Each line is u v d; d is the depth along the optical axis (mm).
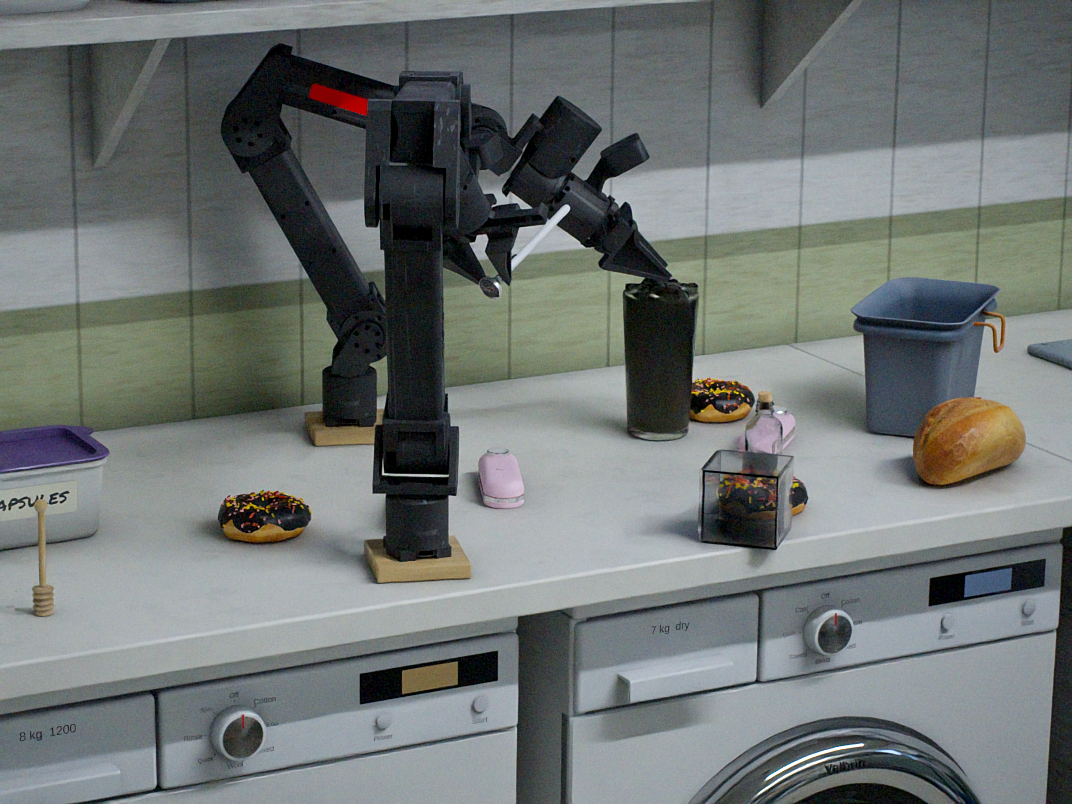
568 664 3050
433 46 3502
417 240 2814
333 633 2845
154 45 3140
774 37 3667
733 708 3144
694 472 3276
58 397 3405
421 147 2825
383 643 2939
